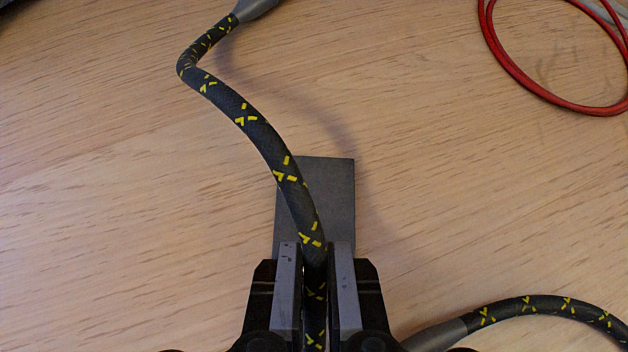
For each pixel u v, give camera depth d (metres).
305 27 0.192
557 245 0.149
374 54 0.186
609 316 0.130
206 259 0.140
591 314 0.131
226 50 0.183
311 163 0.157
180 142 0.160
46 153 0.155
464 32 0.197
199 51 0.157
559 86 0.186
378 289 0.100
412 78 0.181
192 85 0.119
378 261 0.143
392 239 0.147
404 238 0.148
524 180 0.161
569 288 0.142
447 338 0.122
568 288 0.142
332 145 0.163
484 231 0.150
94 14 0.191
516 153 0.167
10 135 0.158
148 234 0.143
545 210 0.156
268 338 0.080
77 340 0.125
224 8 0.195
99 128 0.161
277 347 0.077
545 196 0.159
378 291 0.100
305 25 0.192
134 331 0.128
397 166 0.161
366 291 0.100
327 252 0.119
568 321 0.136
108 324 0.128
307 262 0.108
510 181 0.161
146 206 0.148
